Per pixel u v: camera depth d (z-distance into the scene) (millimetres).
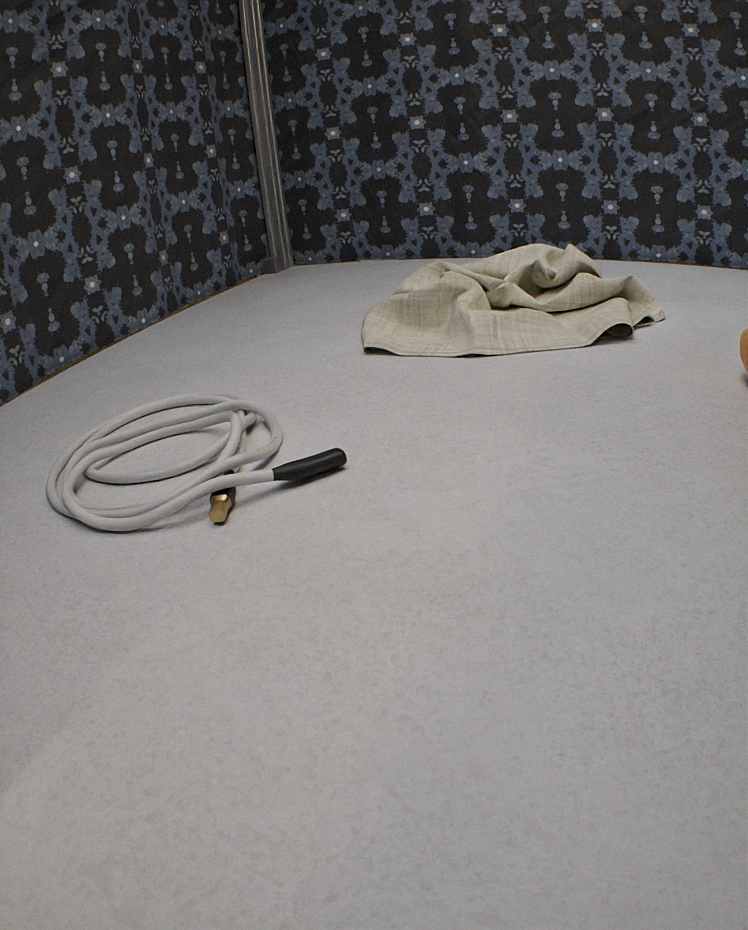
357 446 409
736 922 120
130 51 684
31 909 138
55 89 595
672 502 312
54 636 263
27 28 519
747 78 697
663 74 752
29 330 644
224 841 169
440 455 386
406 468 376
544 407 434
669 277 792
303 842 169
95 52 628
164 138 807
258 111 963
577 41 766
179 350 682
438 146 938
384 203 1011
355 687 228
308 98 949
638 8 707
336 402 481
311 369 558
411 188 979
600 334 539
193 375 589
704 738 182
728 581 251
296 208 1070
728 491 314
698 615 236
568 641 236
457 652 239
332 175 1013
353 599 274
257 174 1023
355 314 722
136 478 392
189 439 450
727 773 168
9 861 154
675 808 161
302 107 962
